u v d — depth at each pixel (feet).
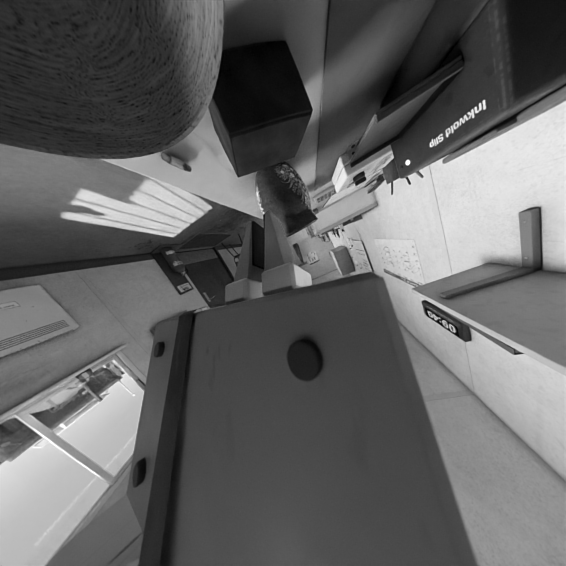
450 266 2.229
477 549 1.736
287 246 0.238
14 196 2.045
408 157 0.658
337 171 1.168
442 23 0.376
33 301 3.119
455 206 1.781
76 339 3.598
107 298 4.410
